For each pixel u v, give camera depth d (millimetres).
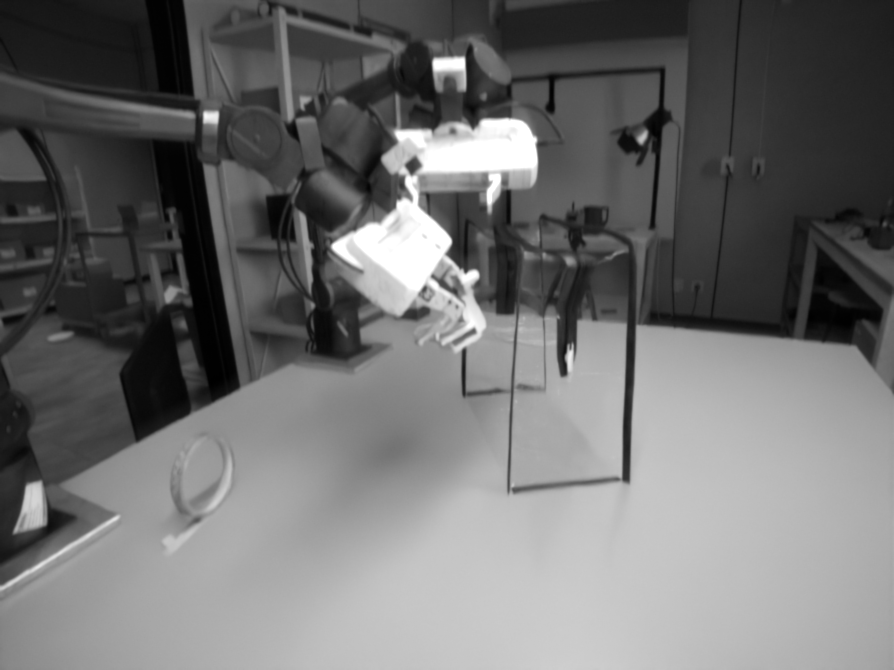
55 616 433
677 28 3270
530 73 3853
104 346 3862
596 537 520
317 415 791
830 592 433
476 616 433
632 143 3149
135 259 3457
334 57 2741
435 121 663
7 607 449
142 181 5982
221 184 2331
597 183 3882
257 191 2551
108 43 5380
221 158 458
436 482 616
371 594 459
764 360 948
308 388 888
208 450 701
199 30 2125
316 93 2312
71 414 2756
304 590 464
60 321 4194
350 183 495
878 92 3052
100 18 5299
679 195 3738
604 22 3450
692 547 500
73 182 5257
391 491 602
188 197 2255
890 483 575
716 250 3741
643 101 3582
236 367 2551
